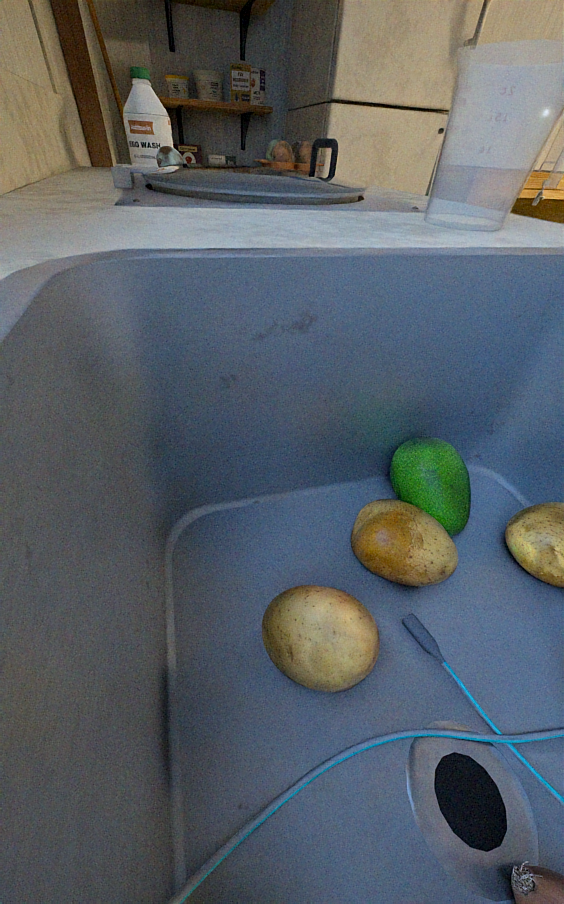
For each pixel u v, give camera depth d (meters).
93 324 0.174
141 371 0.211
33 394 0.113
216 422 0.261
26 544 0.093
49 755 0.086
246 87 1.431
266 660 0.231
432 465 0.290
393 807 0.182
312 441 0.302
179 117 1.527
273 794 0.183
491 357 0.289
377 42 1.125
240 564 0.283
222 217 0.292
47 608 0.098
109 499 0.171
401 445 0.326
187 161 1.537
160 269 0.183
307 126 1.412
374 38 1.117
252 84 1.457
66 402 0.139
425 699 0.219
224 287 0.197
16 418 0.100
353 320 0.233
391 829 0.176
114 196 0.362
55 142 0.532
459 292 0.239
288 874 0.163
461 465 0.291
